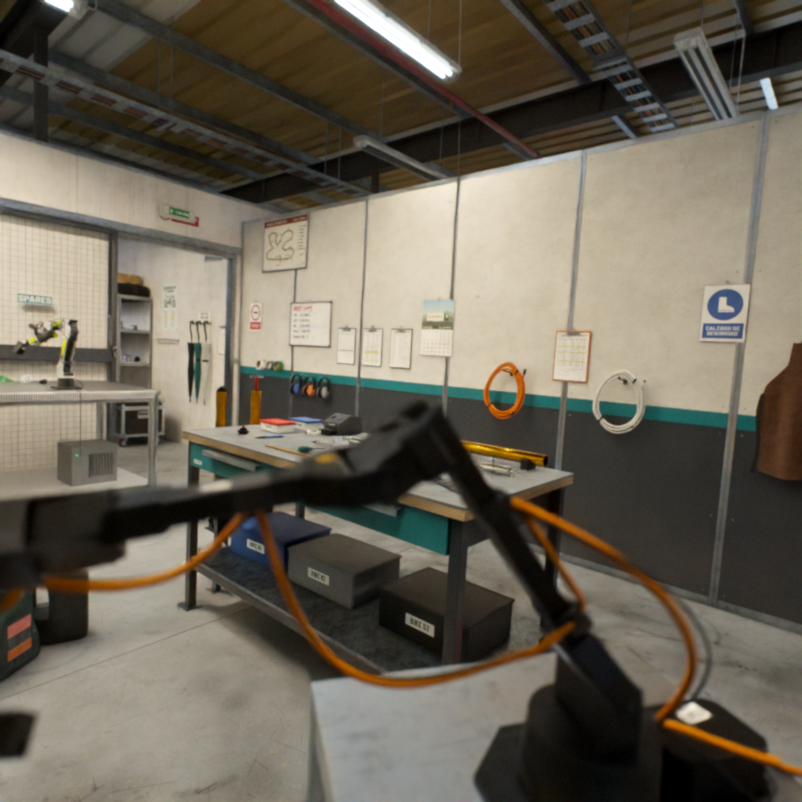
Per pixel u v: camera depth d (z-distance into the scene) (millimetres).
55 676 1990
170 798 1486
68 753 1626
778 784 557
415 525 1597
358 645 1855
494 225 3716
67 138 8016
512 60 5208
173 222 5176
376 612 2100
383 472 387
